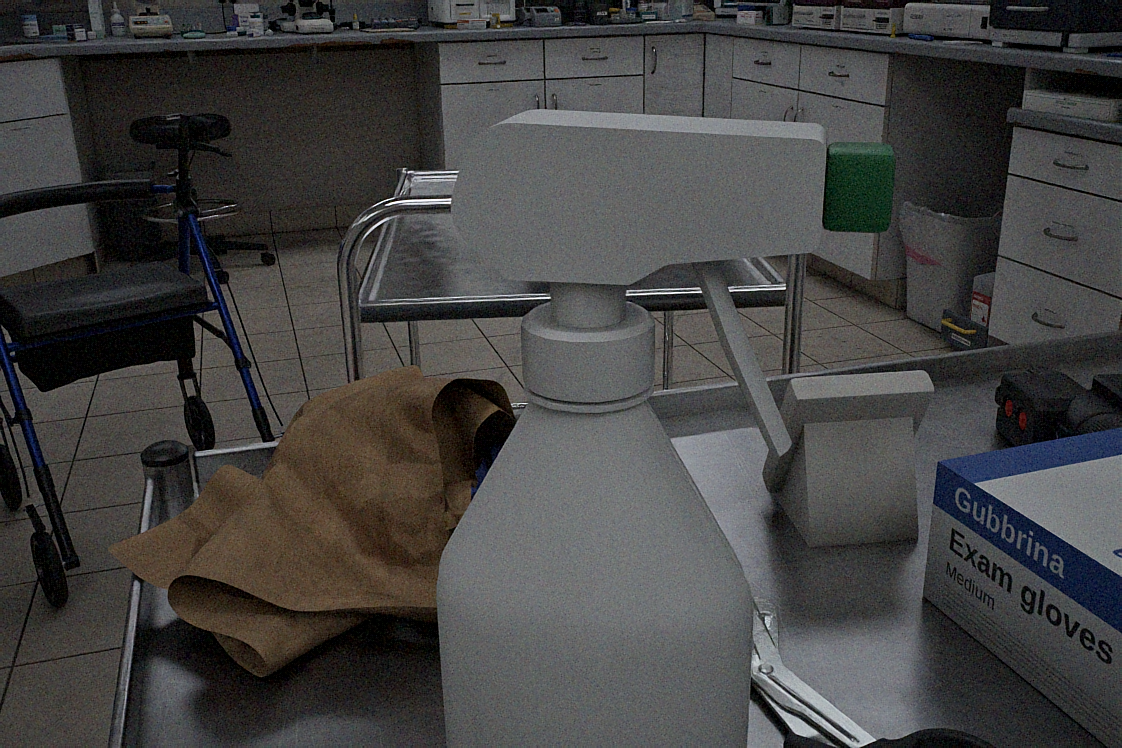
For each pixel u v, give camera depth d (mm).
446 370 3275
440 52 4436
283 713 421
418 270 1481
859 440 535
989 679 433
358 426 504
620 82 4698
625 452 250
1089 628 394
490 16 4574
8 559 2253
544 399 249
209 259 2402
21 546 2304
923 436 657
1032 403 609
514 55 4527
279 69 4849
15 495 2407
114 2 4493
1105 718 392
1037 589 418
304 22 4333
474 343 3509
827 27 3863
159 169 4841
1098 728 396
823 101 3860
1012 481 447
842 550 531
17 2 4469
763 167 221
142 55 4642
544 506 252
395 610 452
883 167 219
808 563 520
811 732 399
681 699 259
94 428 2903
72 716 1768
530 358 248
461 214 239
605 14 4590
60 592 2017
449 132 4554
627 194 229
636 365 246
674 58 4734
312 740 406
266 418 2364
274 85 4865
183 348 2403
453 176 2145
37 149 4017
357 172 5099
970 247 3348
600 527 249
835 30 3862
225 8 4684
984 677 434
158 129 4074
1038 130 2850
